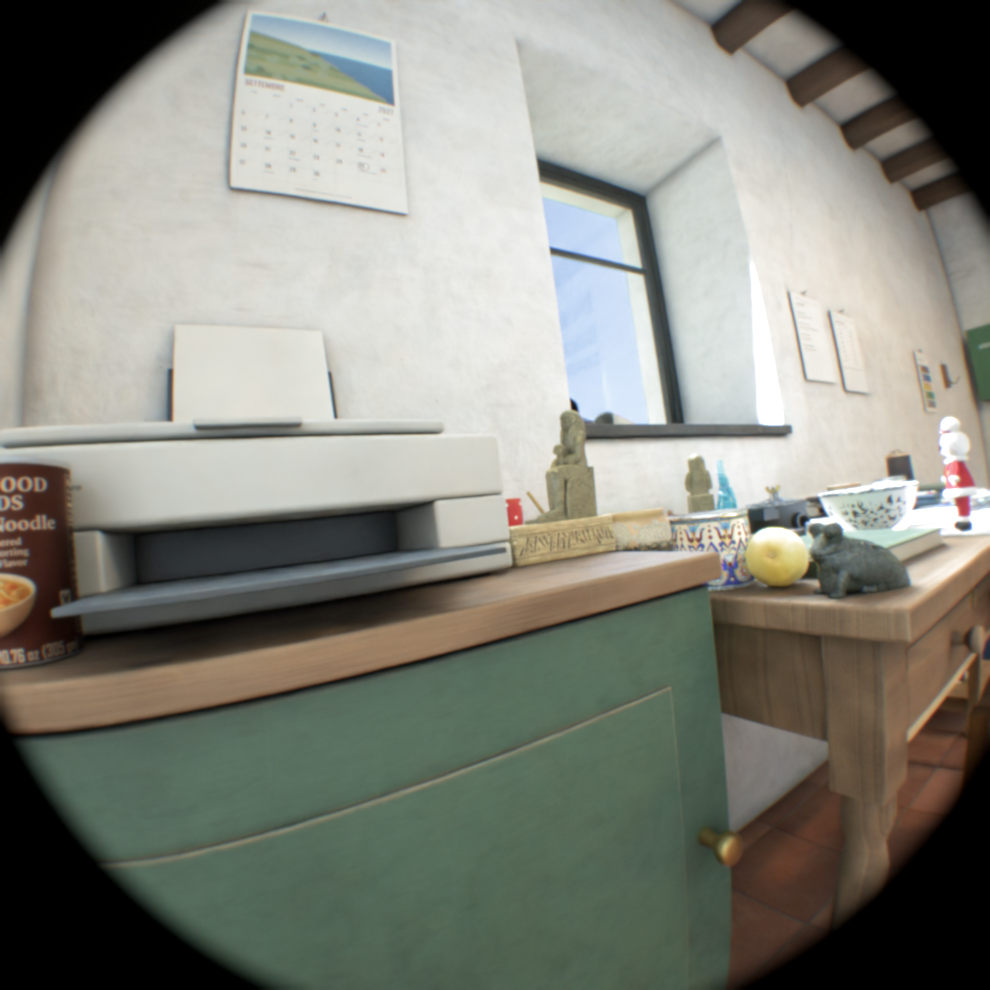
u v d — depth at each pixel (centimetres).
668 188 167.1
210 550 43.5
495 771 30.2
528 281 96.6
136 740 21.3
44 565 23.4
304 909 23.4
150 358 62.5
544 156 150.9
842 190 194.6
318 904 23.9
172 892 20.3
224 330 66.7
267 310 71.2
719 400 157.6
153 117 64.5
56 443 30.3
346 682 26.9
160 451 32.5
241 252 70.1
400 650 27.6
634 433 104.3
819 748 131.3
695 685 40.6
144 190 63.5
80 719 19.4
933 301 247.5
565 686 34.0
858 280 185.5
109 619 29.7
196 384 62.1
